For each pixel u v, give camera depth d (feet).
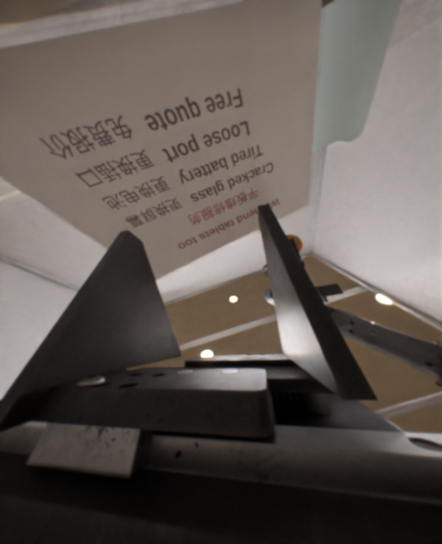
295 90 0.462
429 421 3.790
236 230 0.701
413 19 0.769
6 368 1.567
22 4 0.222
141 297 0.231
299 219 2.707
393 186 1.500
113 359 0.169
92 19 0.272
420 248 1.583
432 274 1.615
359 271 2.519
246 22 0.340
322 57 0.491
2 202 1.292
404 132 1.242
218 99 0.398
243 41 0.355
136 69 0.314
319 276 8.365
